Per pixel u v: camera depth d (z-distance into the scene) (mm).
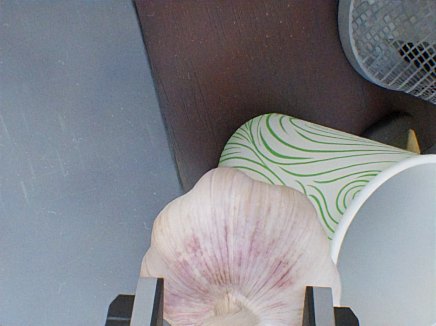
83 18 413
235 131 495
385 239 479
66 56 415
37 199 428
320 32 501
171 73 468
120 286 462
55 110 420
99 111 430
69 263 445
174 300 299
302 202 298
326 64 509
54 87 416
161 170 453
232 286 293
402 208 475
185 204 299
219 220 291
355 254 483
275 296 294
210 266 291
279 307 295
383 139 531
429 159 409
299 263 293
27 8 401
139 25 427
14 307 439
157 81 466
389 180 478
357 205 398
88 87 424
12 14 399
